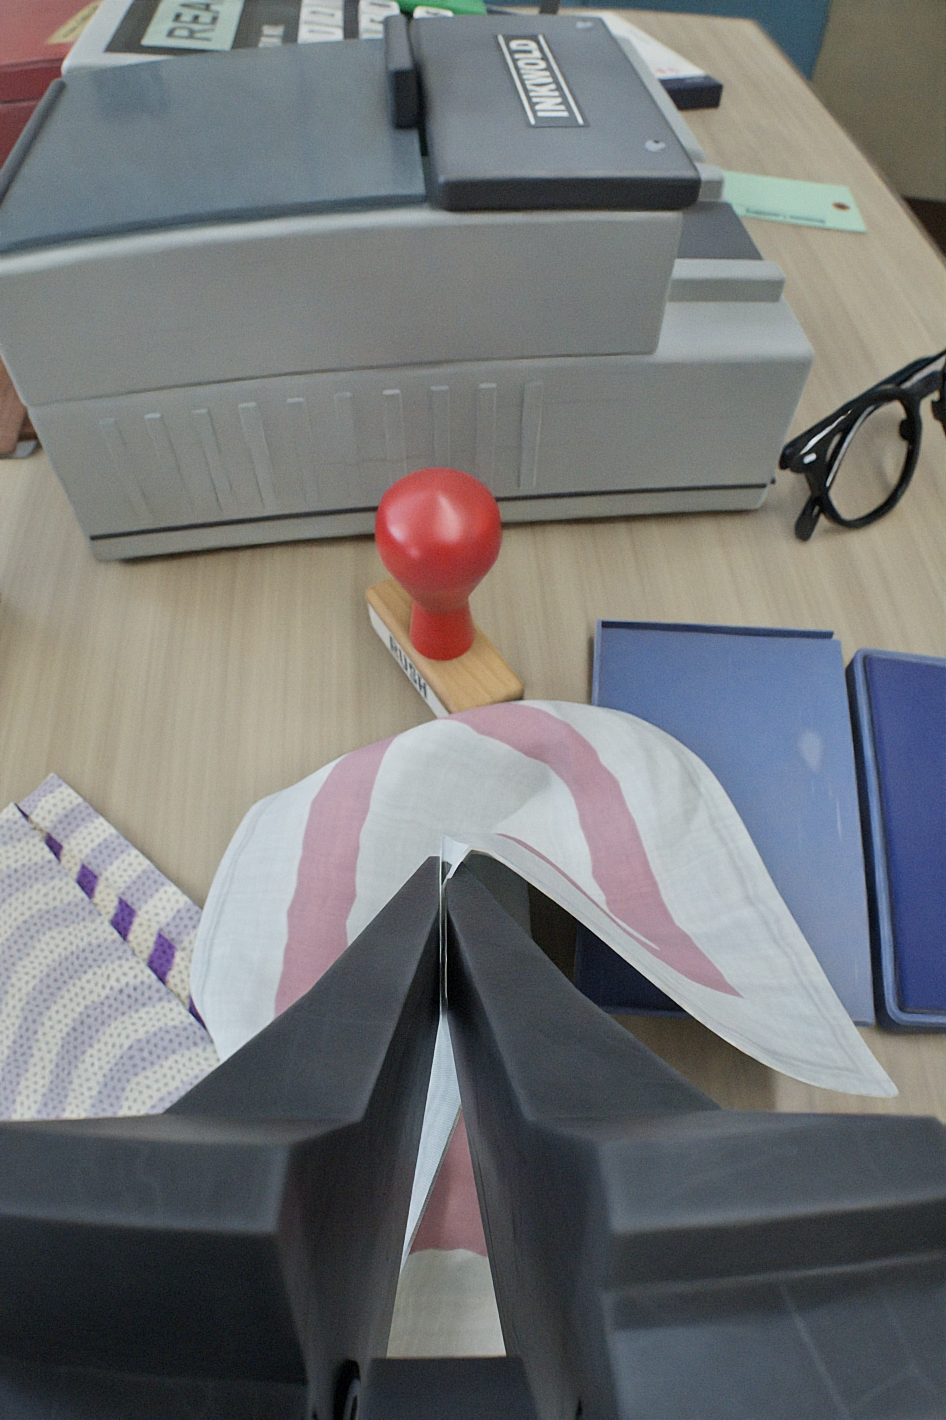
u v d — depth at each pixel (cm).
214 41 25.9
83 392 21.9
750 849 22.5
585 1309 5.2
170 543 27.3
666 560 28.8
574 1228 5.6
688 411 25.3
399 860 22.1
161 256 19.0
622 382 24.1
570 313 22.0
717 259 26.0
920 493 31.0
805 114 47.6
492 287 21.1
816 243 39.4
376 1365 5.2
